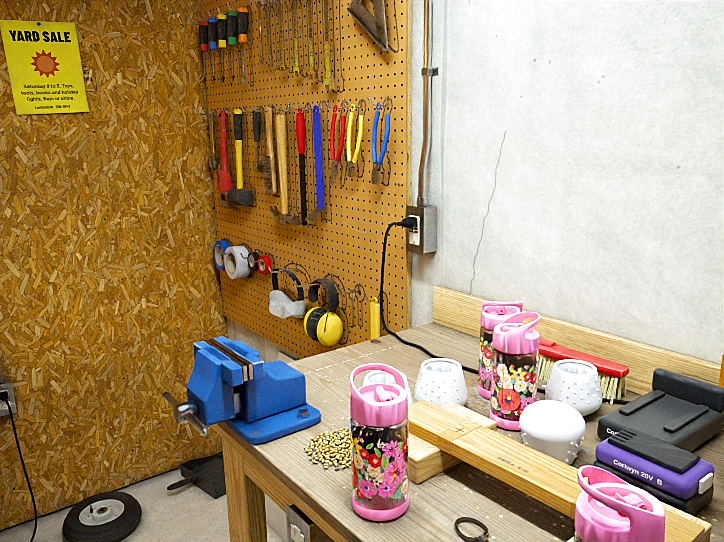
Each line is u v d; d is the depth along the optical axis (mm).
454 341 1314
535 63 1129
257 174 2024
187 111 2234
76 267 2100
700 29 895
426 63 1330
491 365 1014
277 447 896
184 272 2340
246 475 1060
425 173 1382
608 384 1058
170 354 2365
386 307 1573
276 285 1971
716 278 933
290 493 826
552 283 1177
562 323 1148
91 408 2218
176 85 2193
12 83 1888
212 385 890
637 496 506
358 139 1499
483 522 721
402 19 1358
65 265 2077
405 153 1420
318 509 768
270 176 1910
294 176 1836
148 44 2110
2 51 1858
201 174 2310
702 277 949
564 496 673
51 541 2062
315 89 1674
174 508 2229
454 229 1365
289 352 2094
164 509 2224
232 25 1942
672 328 1000
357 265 1647
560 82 1094
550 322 1169
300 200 1830
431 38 1322
